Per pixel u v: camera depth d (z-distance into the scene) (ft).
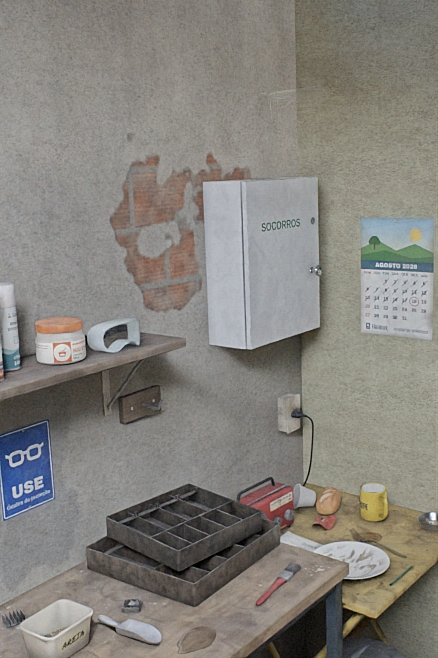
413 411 8.183
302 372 8.958
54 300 6.144
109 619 5.599
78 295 6.326
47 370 5.499
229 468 8.084
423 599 8.498
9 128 5.686
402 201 7.858
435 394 7.998
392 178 7.881
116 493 6.861
